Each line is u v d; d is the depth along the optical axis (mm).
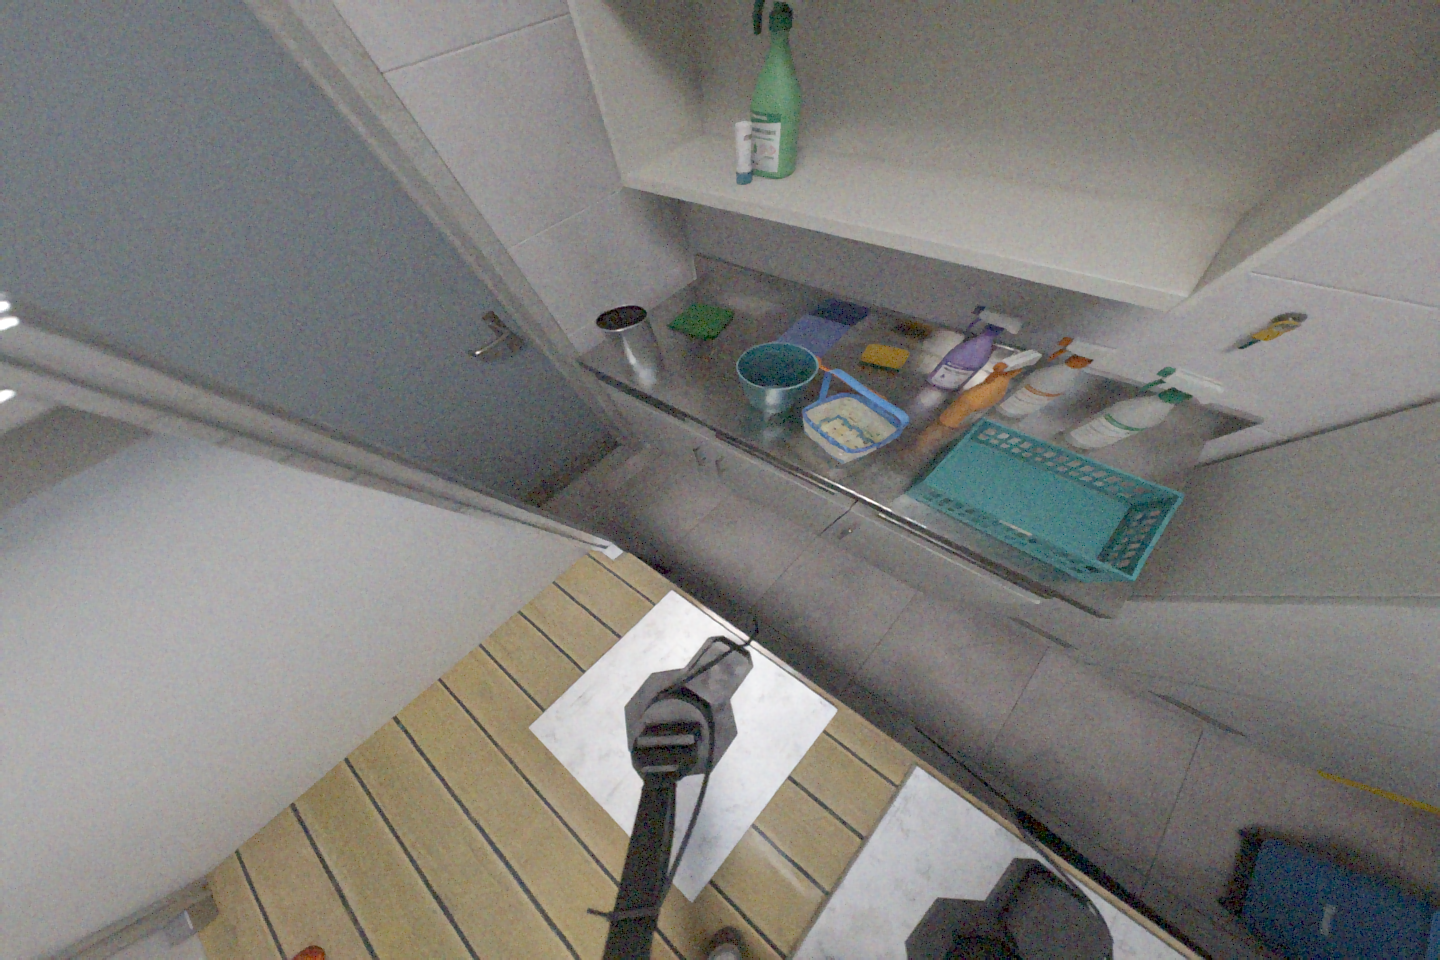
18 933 458
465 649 811
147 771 431
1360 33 391
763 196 684
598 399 1423
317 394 856
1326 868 891
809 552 1607
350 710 649
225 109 542
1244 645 668
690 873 612
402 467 356
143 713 379
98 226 532
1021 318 733
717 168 760
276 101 567
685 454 1558
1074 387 888
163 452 258
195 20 486
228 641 392
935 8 529
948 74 576
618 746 708
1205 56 448
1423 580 441
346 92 566
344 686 590
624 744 709
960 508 744
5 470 216
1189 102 481
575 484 1896
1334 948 809
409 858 666
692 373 1079
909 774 653
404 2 529
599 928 600
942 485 823
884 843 608
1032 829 1062
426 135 632
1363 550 509
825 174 705
